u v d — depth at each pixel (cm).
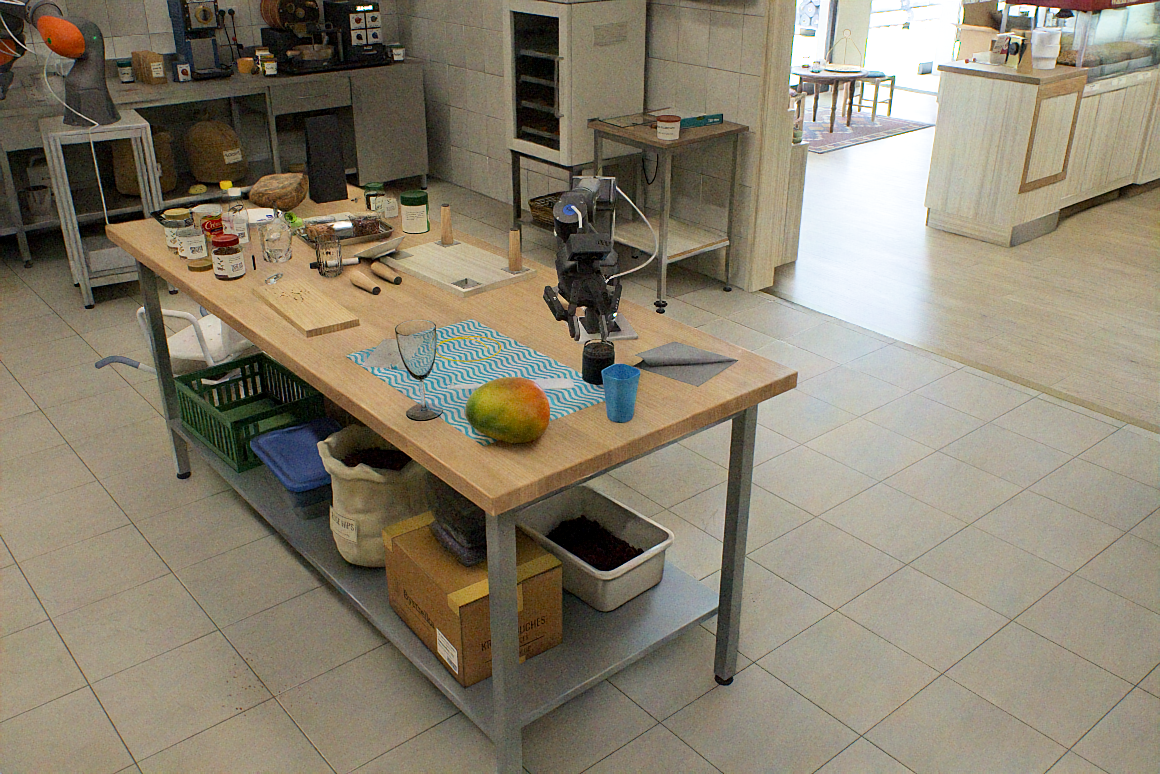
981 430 381.6
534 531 258.0
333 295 262.6
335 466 250.1
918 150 779.0
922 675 263.7
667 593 256.9
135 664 266.5
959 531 322.6
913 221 616.1
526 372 221.7
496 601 197.1
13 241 576.2
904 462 360.4
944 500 338.4
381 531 258.0
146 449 366.8
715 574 301.9
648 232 502.8
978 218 581.0
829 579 299.9
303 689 258.4
